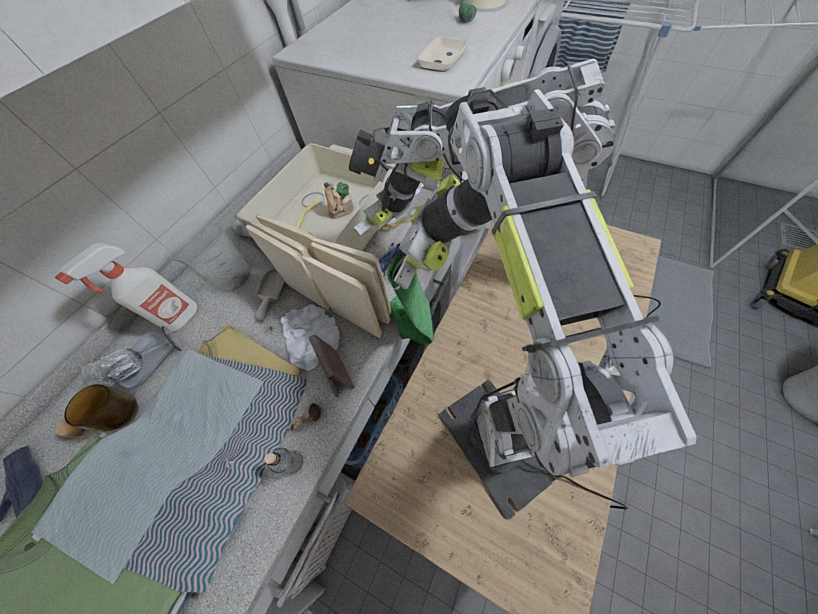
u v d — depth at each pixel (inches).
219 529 19.66
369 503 22.72
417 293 23.81
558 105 16.69
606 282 9.00
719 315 66.05
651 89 78.01
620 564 47.01
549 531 21.41
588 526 21.44
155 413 25.30
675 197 83.30
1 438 24.94
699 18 65.61
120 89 24.48
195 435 24.39
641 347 8.56
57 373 26.74
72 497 20.85
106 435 23.88
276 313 30.39
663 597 44.99
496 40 32.62
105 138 24.70
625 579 46.15
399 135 19.18
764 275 70.29
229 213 36.01
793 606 43.89
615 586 45.82
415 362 53.99
